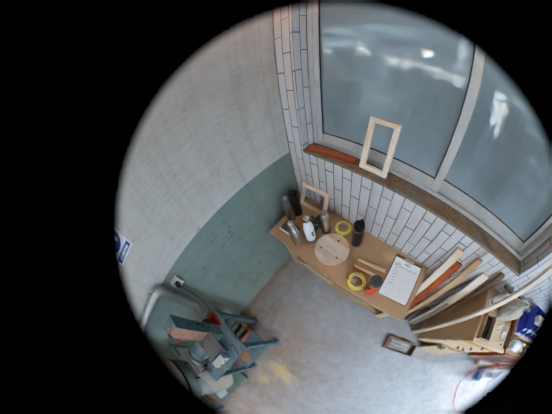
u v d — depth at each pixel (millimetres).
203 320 716
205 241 834
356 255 1173
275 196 1269
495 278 661
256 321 1495
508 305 538
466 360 1076
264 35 338
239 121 660
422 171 766
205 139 547
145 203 353
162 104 210
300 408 887
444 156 623
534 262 401
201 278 881
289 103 772
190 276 776
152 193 382
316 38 421
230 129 644
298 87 666
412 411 776
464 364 1048
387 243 1227
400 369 1196
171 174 457
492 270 680
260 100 677
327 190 1214
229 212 937
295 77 602
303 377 1164
